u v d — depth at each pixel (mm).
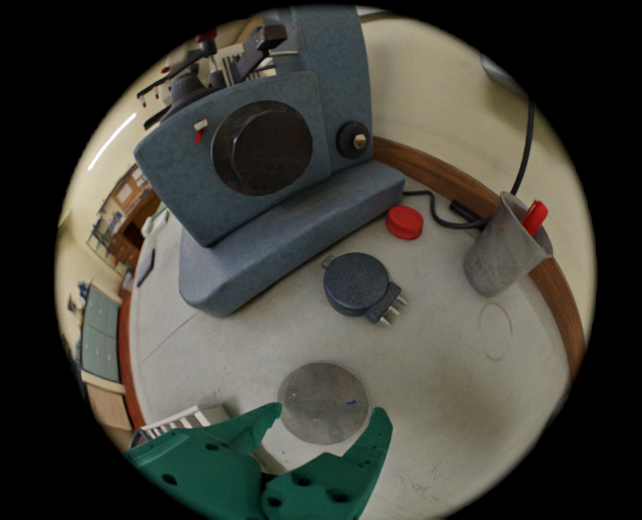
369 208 137
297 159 74
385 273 114
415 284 124
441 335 100
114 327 915
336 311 122
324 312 123
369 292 108
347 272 118
